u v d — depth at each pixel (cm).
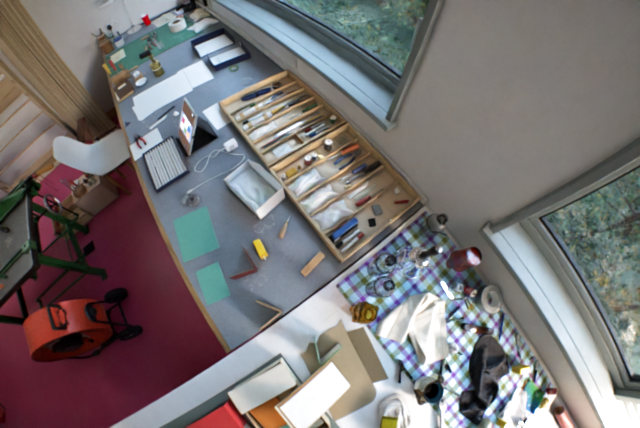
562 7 26.1
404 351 88.9
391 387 84.0
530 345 87.3
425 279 99.3
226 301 95.4
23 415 118.6
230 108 131.0
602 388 54.1
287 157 116.5
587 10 22.2
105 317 140.0
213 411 79.0
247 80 140.7
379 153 115.5
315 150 120.8
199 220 107.2
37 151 194.5
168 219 107.3
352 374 85.9
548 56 35.5
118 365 153.0
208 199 111.2
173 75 144.4
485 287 93.2
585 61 28.8
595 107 32.0
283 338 90.9
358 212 109.5
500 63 47.0
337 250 103.3
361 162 118.9
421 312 93.3
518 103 49.3
